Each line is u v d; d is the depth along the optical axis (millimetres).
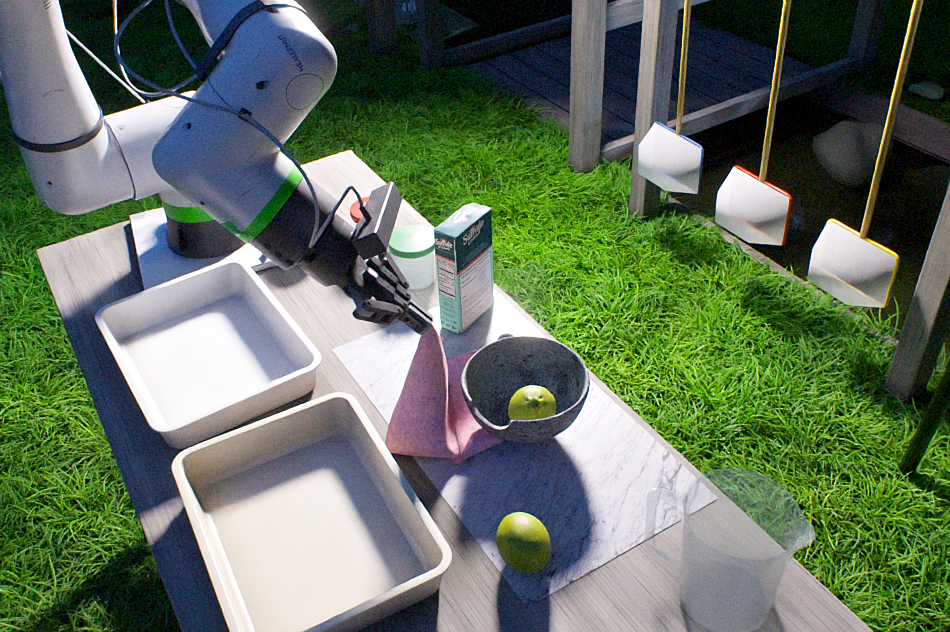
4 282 2779
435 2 3753
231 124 923
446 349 1320
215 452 1129
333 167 1771
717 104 3399
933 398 1871
